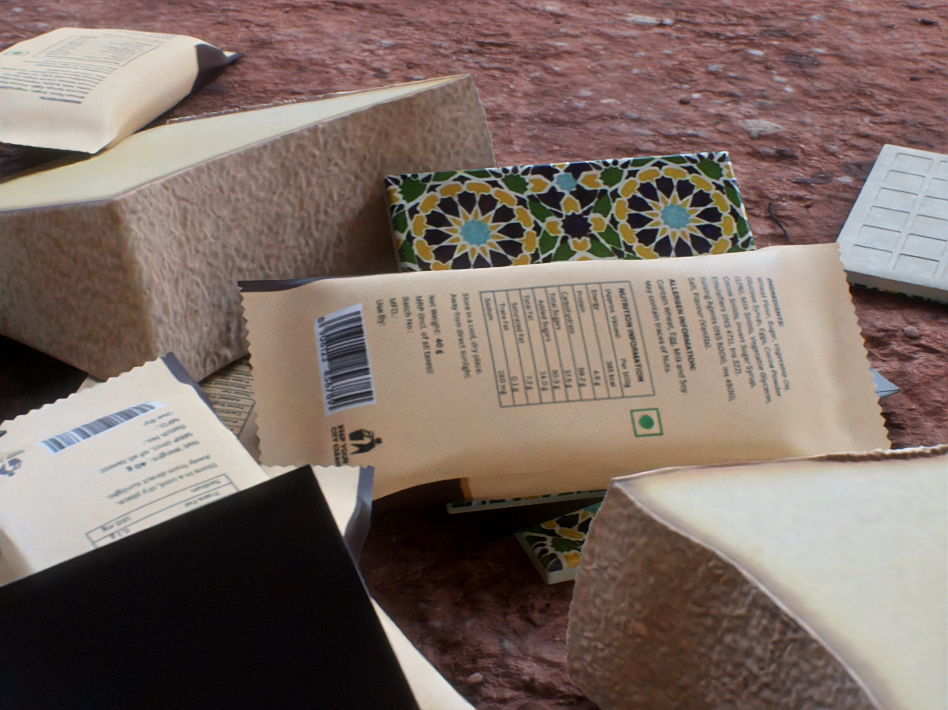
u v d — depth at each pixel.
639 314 0.564
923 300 0.690
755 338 0.568
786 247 0.596
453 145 0.614
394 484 0.535
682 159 0.622
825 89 0.840
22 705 0.412
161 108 0.772
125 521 0.463
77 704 0.412
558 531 0.558
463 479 0.539
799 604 0.446
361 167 0.605
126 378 0.525
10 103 0.715
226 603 0.421
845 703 0.427
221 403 0.574
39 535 0.463
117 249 0.548
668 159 0.622
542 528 0.559
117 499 0.469
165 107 0.778
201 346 0.574
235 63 0.846
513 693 0.511
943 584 0.468
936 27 0.902
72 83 0.727
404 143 0.608
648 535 0.468
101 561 0.426
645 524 0.468
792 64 0.859
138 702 0.411
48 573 0.426
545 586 0.547
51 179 0.654
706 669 0.467
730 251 0.609
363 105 0.611
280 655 0.415
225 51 0.857
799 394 0.566
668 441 0.548
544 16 0.900
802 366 0.571
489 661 0.521
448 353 0.550
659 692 0.482
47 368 0.634
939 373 0.649
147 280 0.551
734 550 0.461
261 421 0.548
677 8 0.913
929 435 0.620
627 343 0.559
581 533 0.557
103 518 0.465
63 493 0.473
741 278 0.577
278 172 0.590
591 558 0.487
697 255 0.607
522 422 0.544
